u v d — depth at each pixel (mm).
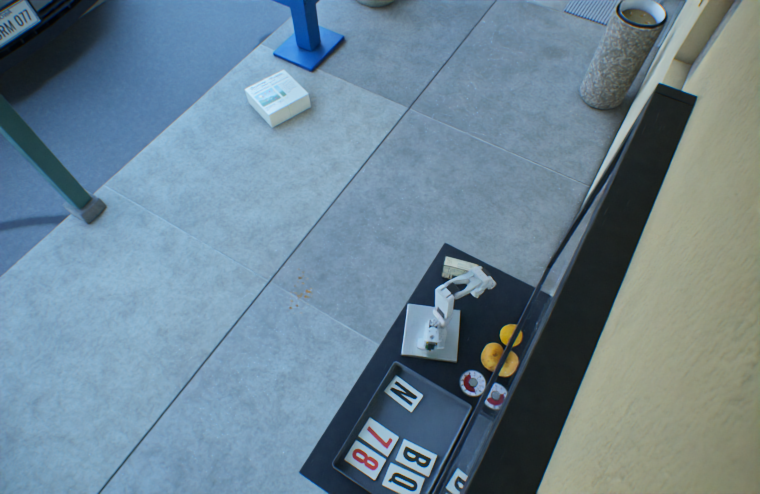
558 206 2711
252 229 2637
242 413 2161
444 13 3558
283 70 3097
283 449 2087
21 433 2121
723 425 256
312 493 2004
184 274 2502
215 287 2466
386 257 2551
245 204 2718
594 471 406
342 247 2581
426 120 3033
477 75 3233
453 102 3110
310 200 2732
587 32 3452
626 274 676
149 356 2289
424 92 3154
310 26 3169
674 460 287
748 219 362
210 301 2428
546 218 2671
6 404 2182
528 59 3311
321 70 3260
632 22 2594
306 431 2123
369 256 2554
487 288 1465
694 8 2051
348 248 2578
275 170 2837
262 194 2752
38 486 2018
